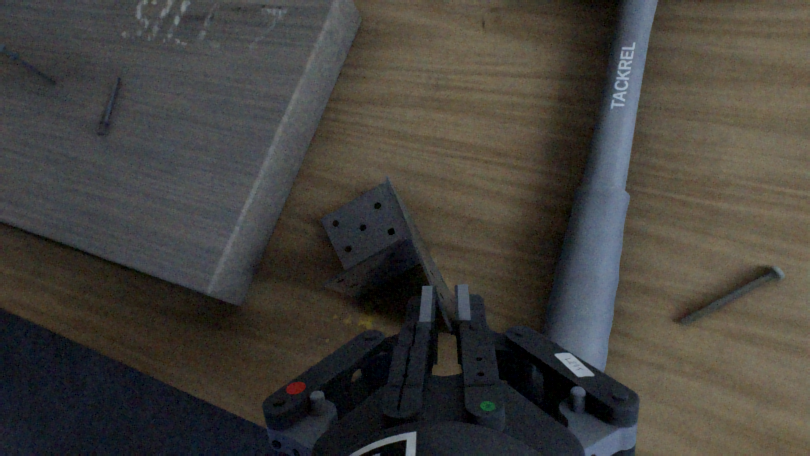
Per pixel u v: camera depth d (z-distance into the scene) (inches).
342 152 14.86
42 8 18.64
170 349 14.33
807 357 10.22
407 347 7.97
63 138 16.12
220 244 13.16
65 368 53.20
